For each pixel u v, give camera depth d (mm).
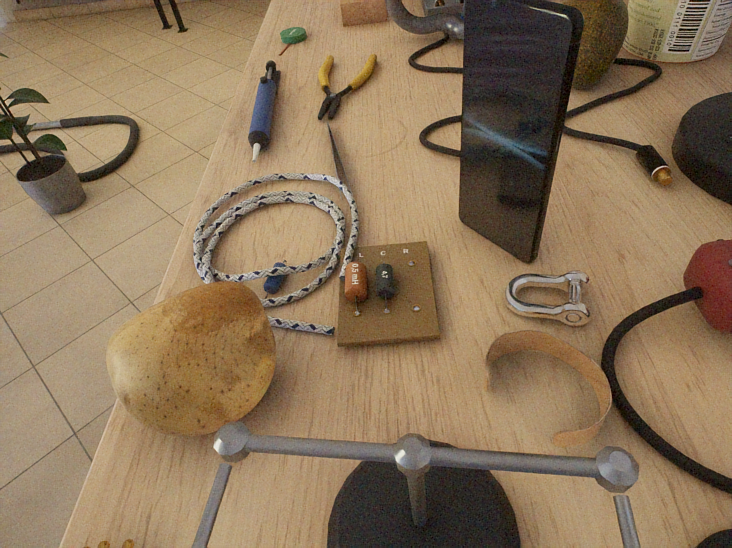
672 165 374
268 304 309
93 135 2338
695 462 216
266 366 240
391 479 213
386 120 465
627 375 255
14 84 2890
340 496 217
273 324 298
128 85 2714
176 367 221
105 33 3381
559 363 264
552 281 292
